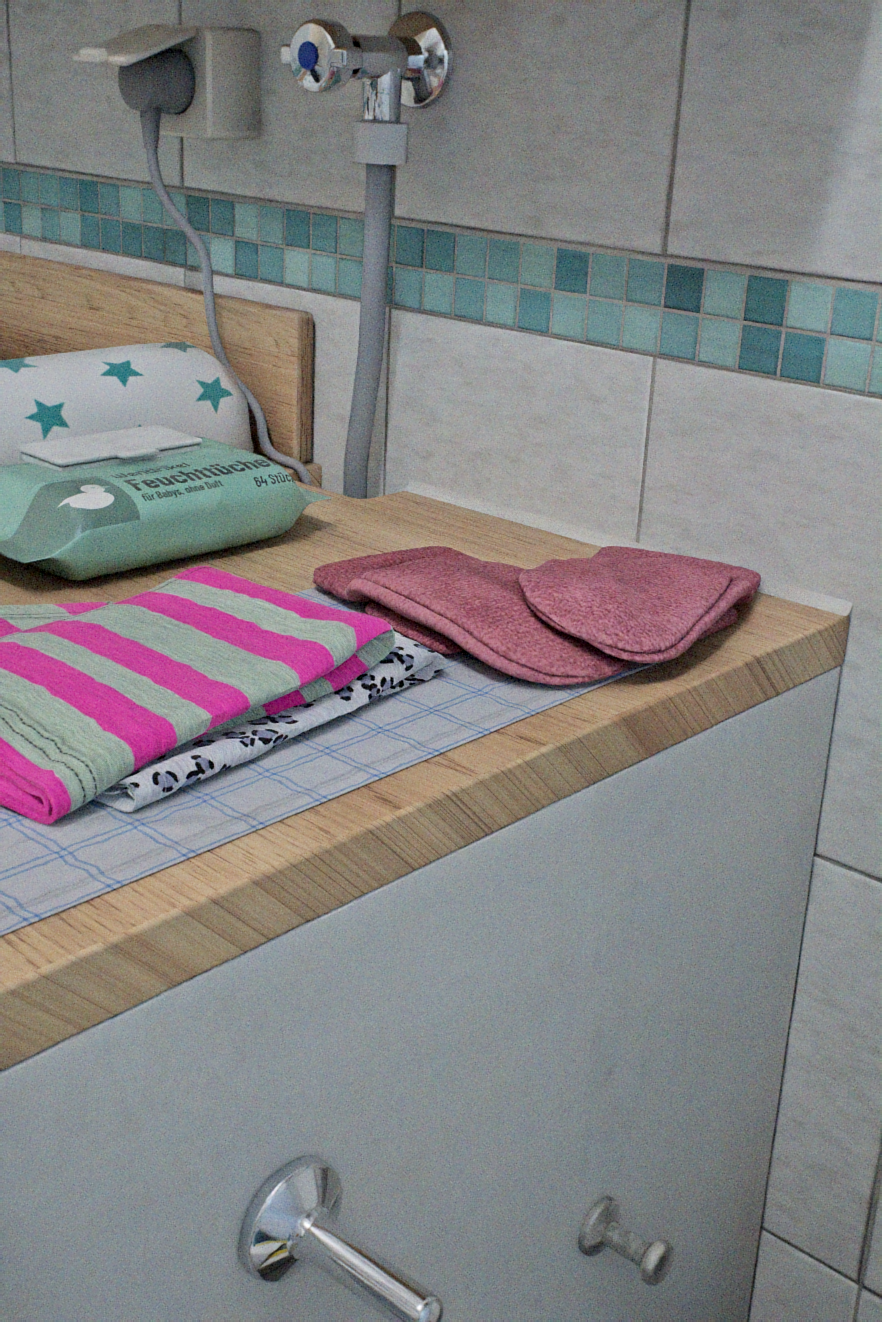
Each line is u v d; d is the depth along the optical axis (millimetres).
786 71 765
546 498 930
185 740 586
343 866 559
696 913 773
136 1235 531
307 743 627
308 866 545
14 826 549
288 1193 574
